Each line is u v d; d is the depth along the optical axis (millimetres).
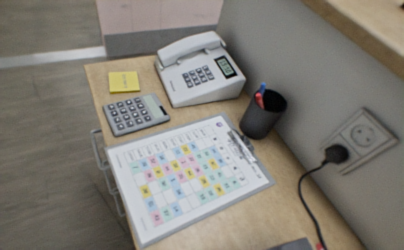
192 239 408
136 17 1621
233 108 614
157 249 391
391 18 342
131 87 591
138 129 520
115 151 483
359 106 386
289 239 433
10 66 1593
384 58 304
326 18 358
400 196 366
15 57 1651
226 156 516
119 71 632
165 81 606
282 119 557
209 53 636
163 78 612
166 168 477
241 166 507
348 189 446
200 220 430
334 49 398
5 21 1869
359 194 428
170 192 448
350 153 414
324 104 444
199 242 407
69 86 1568
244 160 517
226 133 555
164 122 552
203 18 1848
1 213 1059
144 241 391
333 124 438
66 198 1140
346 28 336
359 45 327
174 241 402
